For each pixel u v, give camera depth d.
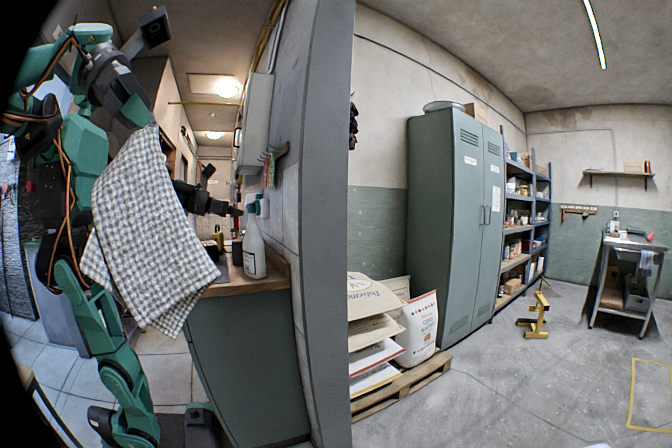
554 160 2.982
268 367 0.689
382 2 1.377
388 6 1.426
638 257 1.151
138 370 0.417
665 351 0.599
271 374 0.695
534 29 1.306
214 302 0.588
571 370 1.065
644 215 1.738
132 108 0.173
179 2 0.862
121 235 0.156
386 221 1.706
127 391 0.309
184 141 3.502
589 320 1.640
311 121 0.574
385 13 1.522
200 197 0.656
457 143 1.431
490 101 2.558
